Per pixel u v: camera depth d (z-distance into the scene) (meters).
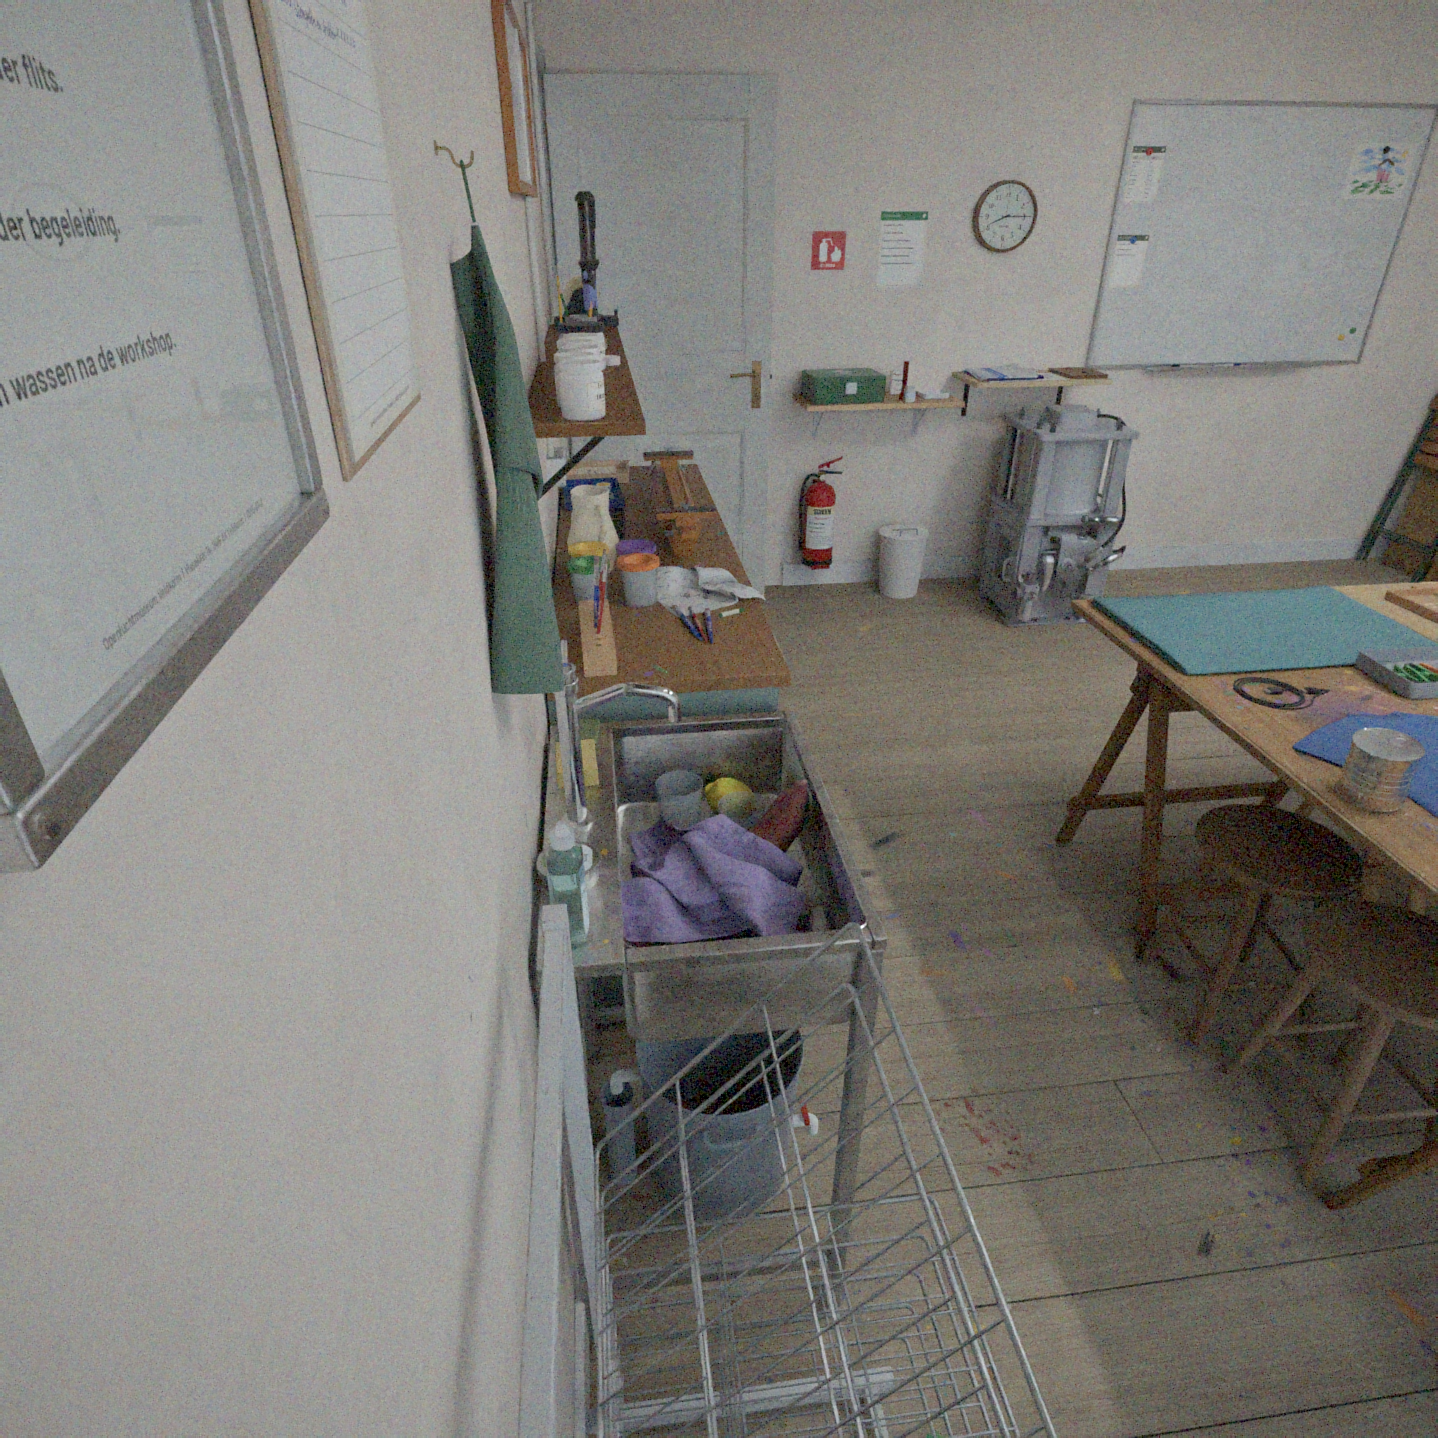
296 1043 0.336
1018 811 2.837
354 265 0.466
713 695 1.680
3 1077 0.179
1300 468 4.593
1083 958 2.279
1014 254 3.934
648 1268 1.167
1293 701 1.913
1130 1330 1.520
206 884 0.272
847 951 1.142
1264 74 3.713
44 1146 0.190
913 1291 1.578
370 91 0.525
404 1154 0.477
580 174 3.463
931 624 4.115
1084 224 3.910
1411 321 4.293
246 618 0.314
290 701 0.352
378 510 0.510
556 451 2.226
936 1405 1.426
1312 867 1.868
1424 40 3.722
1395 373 4.409
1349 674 2.022
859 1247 1.646
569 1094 0.998
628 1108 1.660
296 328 0.387
